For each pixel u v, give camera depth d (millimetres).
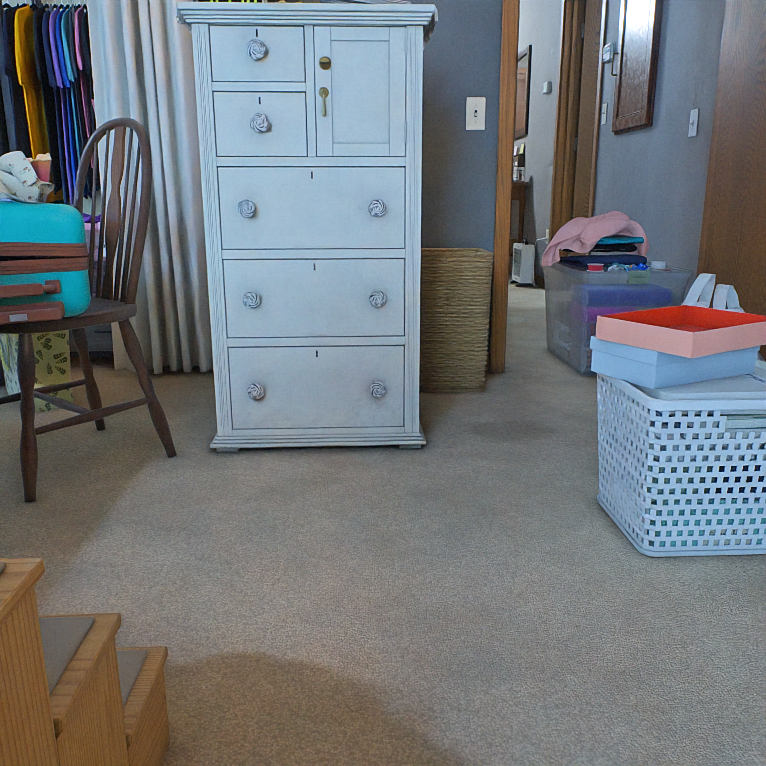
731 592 1255
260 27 1702
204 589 1268
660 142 3450
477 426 2177
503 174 2653
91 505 1618
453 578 1303
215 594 1252
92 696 645
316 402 1942
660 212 3461
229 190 1792
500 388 2614
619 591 1259
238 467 1847
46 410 2343
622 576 1309
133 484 1737
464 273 2443
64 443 2031
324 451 1963
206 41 1703
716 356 1407
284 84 1736
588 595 1247
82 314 1660
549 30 5327
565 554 1391
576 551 1403
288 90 1740
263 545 1429
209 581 1295
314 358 1911
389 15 1690
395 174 1802
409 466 1851
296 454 1940
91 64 2726
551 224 5291
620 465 1514
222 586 1278
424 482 1746
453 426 2177
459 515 1563
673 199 3319
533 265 5493
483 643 1112
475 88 2585
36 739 531
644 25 3558
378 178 1802
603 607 1210
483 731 928
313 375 1923
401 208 1823
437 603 1223
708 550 1381
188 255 2757
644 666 1057
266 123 1725
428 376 2533
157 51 2479
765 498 1353
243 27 1700
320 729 932
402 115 1767
